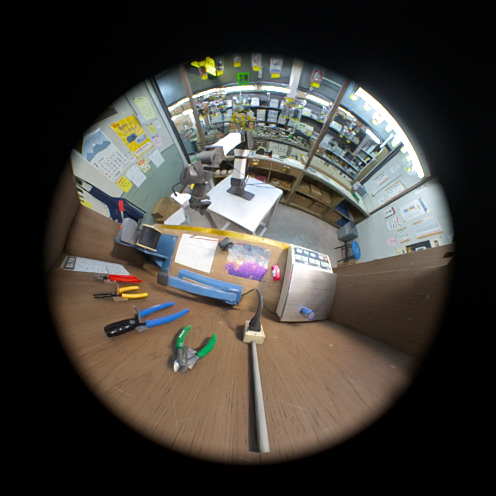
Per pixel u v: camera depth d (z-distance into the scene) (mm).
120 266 217
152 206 946
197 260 470
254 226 557
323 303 328
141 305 132
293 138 915
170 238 478
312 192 982
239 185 472
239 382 59
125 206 435
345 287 294
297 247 445
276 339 202
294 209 1433
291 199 1315
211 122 856
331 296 332
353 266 293
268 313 432
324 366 68
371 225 643
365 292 172
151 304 168
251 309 435
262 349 154
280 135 935
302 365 89
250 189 611
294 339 197
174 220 1126
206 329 192
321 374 53
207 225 1363
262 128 885
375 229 573
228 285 415
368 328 100
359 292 202
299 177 813
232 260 472
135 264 377
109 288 74
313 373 61
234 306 437
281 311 359
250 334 182
